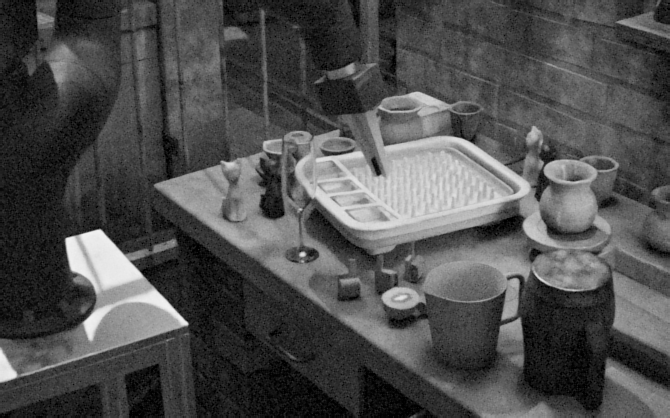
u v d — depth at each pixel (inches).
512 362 62.50
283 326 74.45
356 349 66.59
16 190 62.23
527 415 57.55
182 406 67.78
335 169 82.29
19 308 65.02
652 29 68.86
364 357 66.05
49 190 63.03
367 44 101.79
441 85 99.03
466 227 75.83
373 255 74.82
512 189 79.42
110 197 144.79
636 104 81.26
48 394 62.06
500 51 92.09
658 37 67.88
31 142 61.66
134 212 147.63
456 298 64.60
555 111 88.24
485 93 94.50
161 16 141.66
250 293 77.34
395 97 91.92
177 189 84.91
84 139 63.63
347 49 66.78
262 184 85.65
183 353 66.46
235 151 176.22
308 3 61.15
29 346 63.54
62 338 64.44
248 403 83.39
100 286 70.28
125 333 65.06
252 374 83.03
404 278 71.83
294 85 204.31
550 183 71.84
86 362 62.85
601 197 80.66
